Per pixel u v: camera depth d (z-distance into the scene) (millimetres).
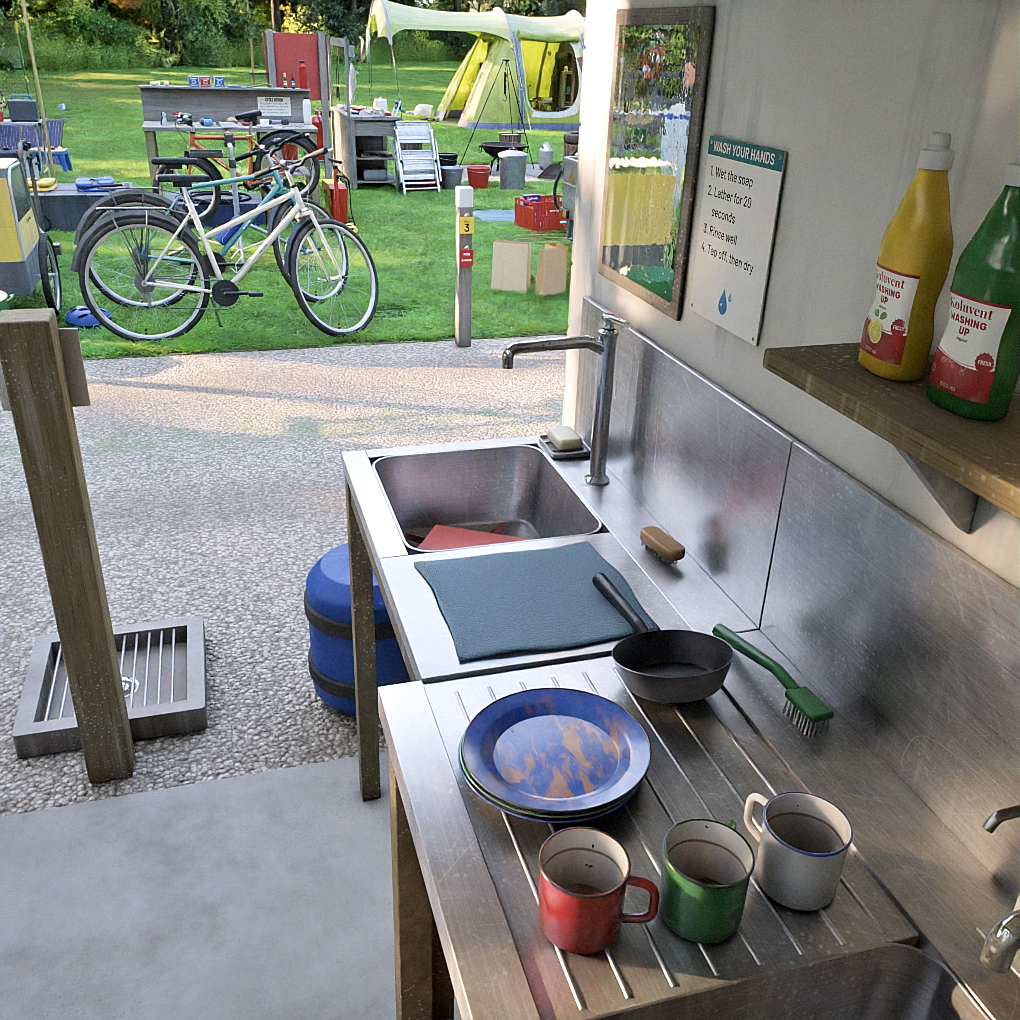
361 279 7063
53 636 2794
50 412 1955
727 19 1370
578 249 2013
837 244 1180
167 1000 1851
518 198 9239
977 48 942
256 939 1978
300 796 2347
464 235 5445
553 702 1216
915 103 1030
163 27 37928
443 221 9220
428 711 1230
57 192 8380
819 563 1259
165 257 6118
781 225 1291
